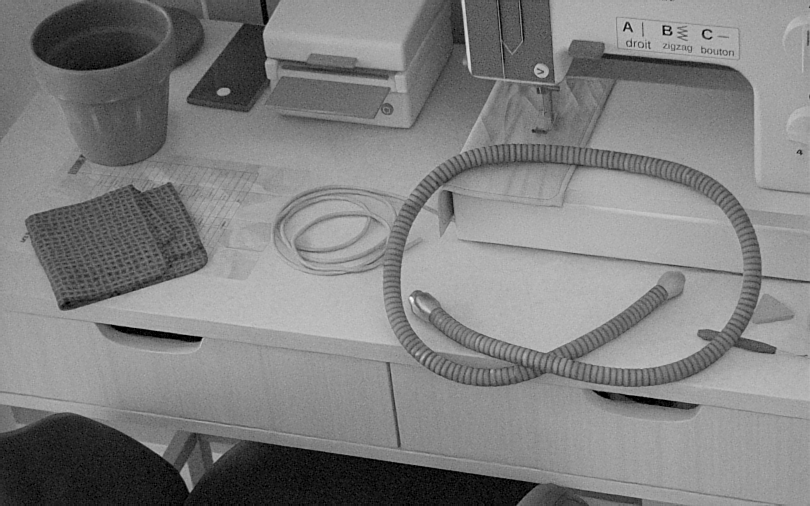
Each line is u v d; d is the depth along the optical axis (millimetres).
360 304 2157
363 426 2194
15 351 2263
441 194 2164
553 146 2156
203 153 2360
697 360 2038
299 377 2176
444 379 2125
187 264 2217
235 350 2177
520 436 2144
